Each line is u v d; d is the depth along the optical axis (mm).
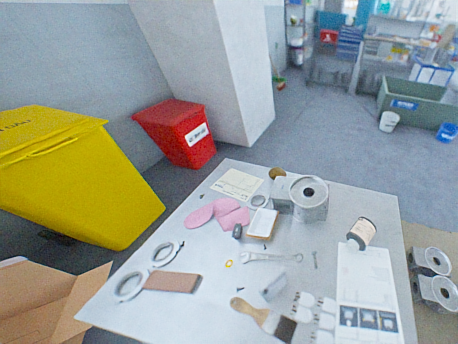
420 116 2895
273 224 717
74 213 959
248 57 1829
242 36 1672
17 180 758
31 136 806
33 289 930
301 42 4841
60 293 1028
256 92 2123
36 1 1031
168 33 1510
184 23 1432
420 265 1149
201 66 1649
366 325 545
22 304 959
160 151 1928
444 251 1359
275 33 3864
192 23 1420
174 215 739
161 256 626
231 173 936
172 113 1559
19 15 990
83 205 987
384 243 742
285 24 4192
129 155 1650
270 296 542
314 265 648
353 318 554
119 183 1133
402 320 563
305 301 563
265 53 2139
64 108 1215
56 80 1159
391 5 11117
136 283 547
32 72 1067
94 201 1031
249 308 537
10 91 1011
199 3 1320
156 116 1501
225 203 801
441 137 2774
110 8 1331
